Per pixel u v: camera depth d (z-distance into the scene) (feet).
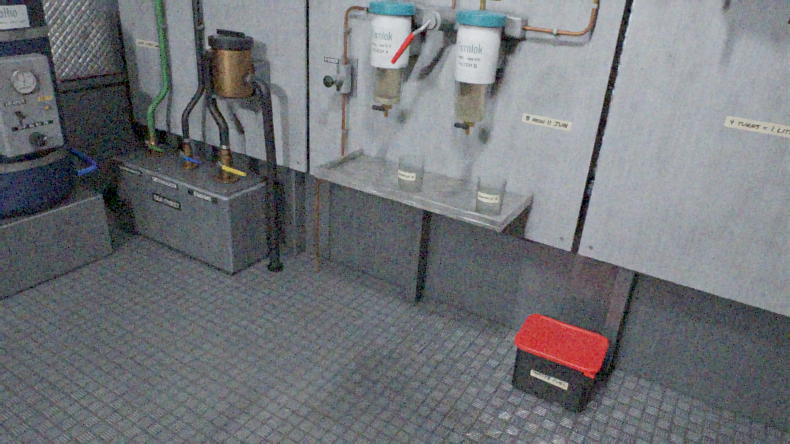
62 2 6.888
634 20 4.181
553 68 4.608
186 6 6.582
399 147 5.665
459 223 5.869
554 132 4.781
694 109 4.168
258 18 6.071
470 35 4.301
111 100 7.806
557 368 4.806
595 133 4.604
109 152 7.994
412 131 5.521
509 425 4.703
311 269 6.818
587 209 5.096
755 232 4.226
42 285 6.149
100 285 6.220
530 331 5.083
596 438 4.631
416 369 5.274
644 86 4.295
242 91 5.929
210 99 6.256
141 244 7.118
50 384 4.802
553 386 4.897
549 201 5.012
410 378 5.156
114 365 5.067
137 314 5.780
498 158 5.134
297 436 4.457
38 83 5.419
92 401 4.656
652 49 4.183
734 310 4.716
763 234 4.202
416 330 5.829
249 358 5.269
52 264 6.229
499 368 5.361
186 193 6.508
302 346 5.478
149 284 6.300
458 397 4.969
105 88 7.684
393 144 5.691
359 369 5.225
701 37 3.994
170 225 6.894
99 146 7.840
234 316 5.854
